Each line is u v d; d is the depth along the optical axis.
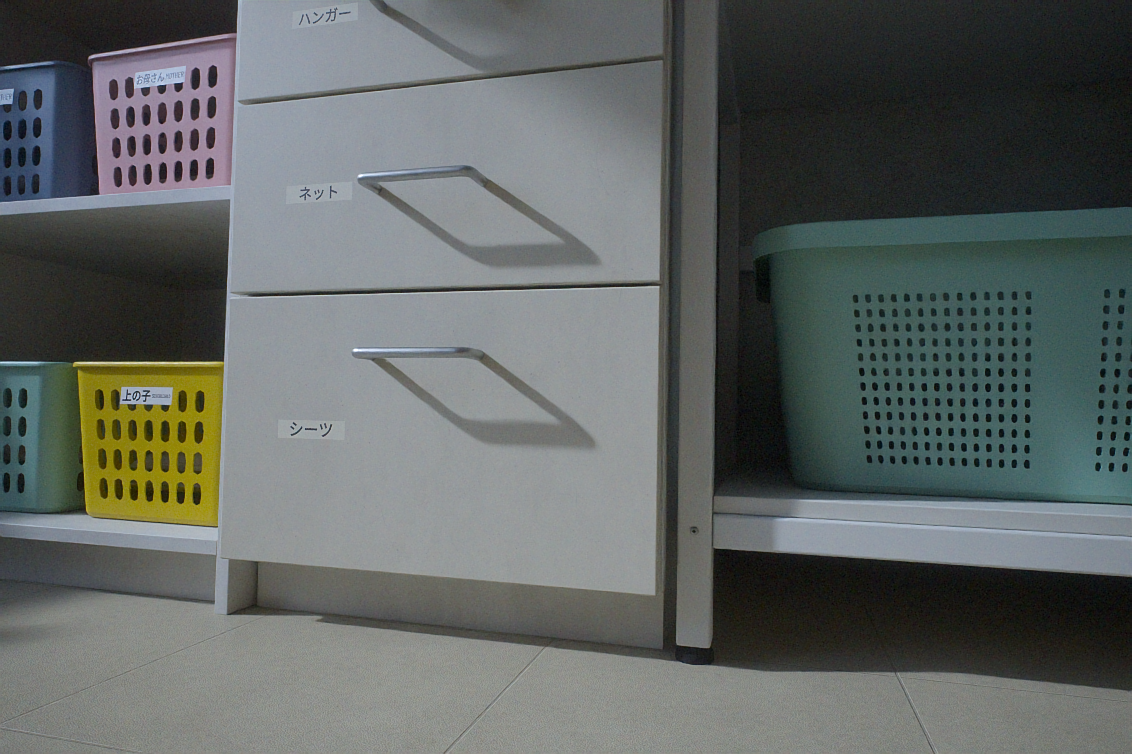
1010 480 0.661
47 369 0.920
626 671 0.625
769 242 0.706
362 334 0.717
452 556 0.681
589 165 0.663
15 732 0.490
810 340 0.703
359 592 0.769
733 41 0.962
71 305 1.236
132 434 0.988
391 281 0.711
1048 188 1.078
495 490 0.673
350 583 0.772
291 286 0.741
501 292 0.680
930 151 1.123
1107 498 0.643
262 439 0.742
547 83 0.678
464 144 0.697
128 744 0.475
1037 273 0.646
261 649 0.663
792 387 0.726
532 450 0.665
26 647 0.657
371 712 0.532
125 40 1.238
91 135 0.968
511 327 0.676
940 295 0.667
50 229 0.964
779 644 0.705
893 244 0.660
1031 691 0.597
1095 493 0.644
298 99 0.761
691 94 0.669
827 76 1.056
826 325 0.695
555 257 0.668
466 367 0.686
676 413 0.737
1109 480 0.640
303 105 0.747
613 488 0.643
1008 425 0.659
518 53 0.687
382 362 0.710
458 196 0.696
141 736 0.487
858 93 1.111
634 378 0.643
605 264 0.655
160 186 0.891
